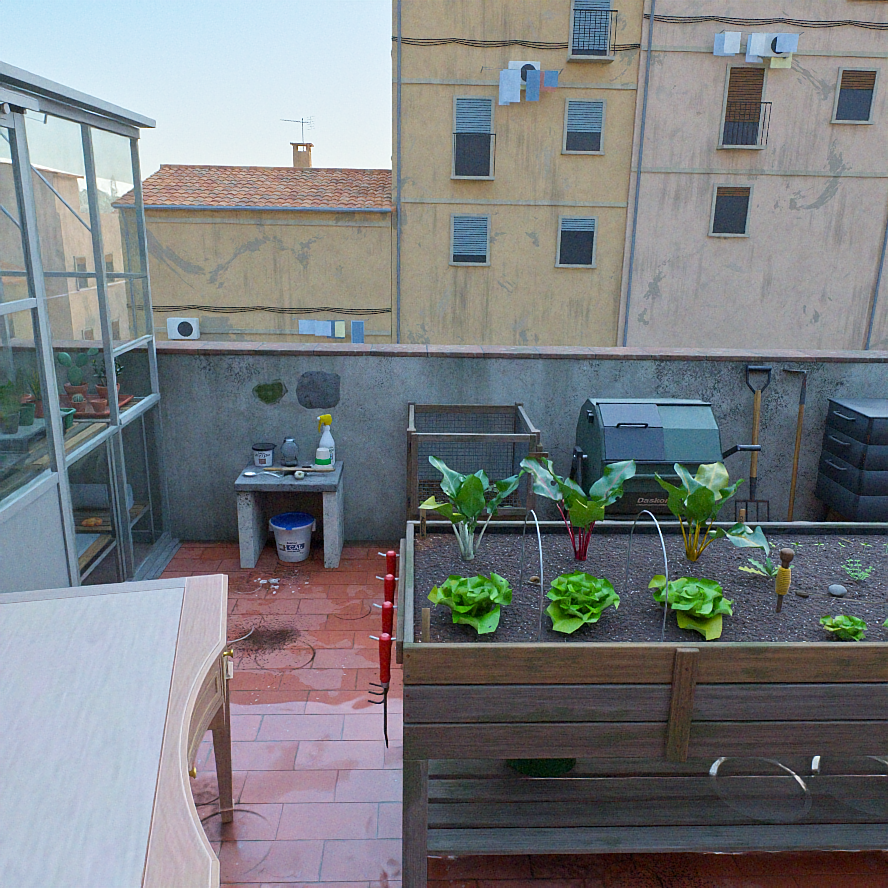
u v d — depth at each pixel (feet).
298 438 13.432
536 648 5.632
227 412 13.249
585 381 13.338
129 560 11.843
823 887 6.825
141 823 4.031
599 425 11.646
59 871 3.727
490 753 5.866
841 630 5.925
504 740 5.839
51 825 4.006
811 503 14.125
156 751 4.573
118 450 11.359
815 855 7.173
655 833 6.577
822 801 6.982
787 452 13.838
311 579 12.438
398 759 8.334
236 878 6.796
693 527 8.011
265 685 9.602
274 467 13.109
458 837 6.492
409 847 6.079
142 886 3.659
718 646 5.691
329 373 13.130
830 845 6.494
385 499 13.792
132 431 13.274
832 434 13.219
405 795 5.942
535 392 13.358
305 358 13.048
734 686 5.787
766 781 7.219
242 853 7.064
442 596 6.126
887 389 13.586
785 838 6.551
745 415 13.617
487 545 7.644
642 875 6.913
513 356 13.150
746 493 14.027
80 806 4.138
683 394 13.468
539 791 7.035
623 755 5.916
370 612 11.435
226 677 6.898
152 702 5.032
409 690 5.689
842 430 12.909
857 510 12.561
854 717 5.899
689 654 5.633
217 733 7.072
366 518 13.888
